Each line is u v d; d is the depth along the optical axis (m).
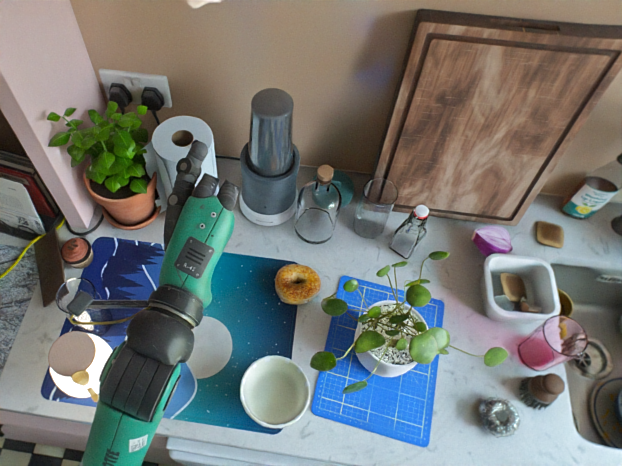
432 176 1.090
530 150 1.002
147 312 0.565
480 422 0.950
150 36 0.999
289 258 1.138
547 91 0.899
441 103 0.949
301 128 1.156
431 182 1.104
